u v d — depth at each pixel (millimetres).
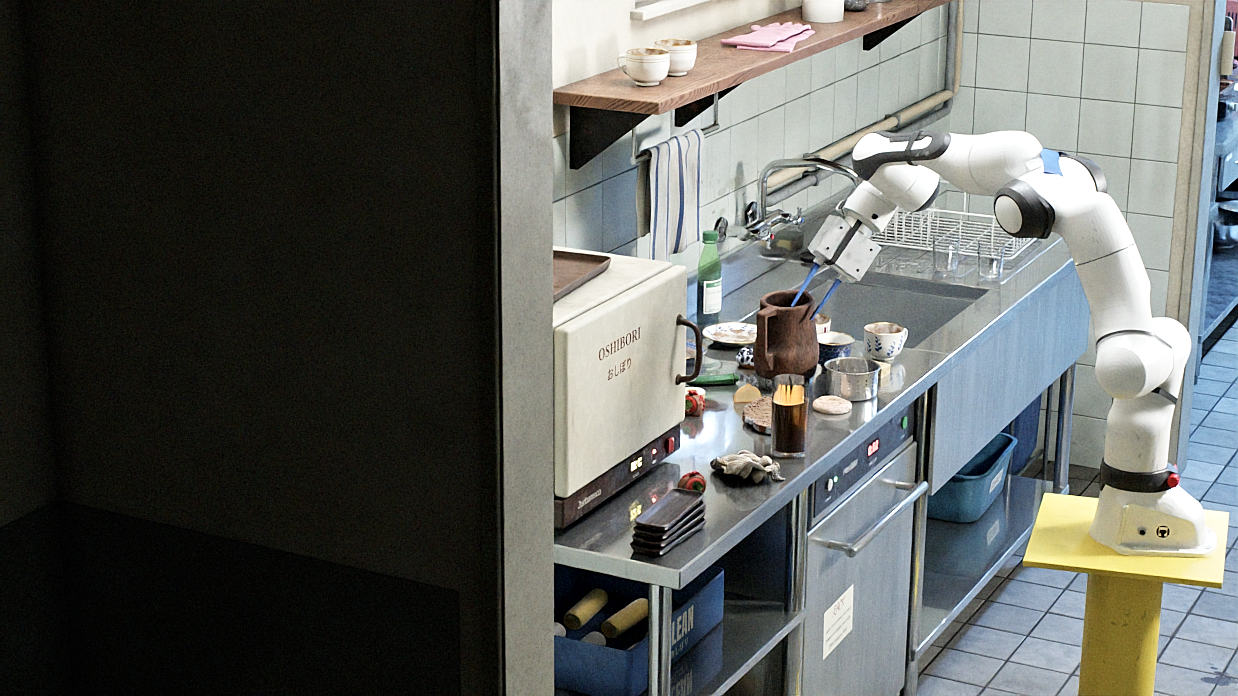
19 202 2951
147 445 3001
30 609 3087
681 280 3885
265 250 2817
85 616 3144
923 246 5438
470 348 2708
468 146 2632
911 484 4518
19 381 3002
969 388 4782
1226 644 5249
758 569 4190
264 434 2899
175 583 3043
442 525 2800
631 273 3841
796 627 4124
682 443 4079
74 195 2945
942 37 6148
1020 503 5615
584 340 3587
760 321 4297
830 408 4236
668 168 4394
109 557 3090
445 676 2862
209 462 2957
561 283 3763
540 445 2806
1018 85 6188
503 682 2816
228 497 2957
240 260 2841
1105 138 6111
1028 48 6146
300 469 2886
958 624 5357
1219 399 6989
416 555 2833
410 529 2826
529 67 2641
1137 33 5991
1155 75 5998
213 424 2936
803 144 5355
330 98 2708
